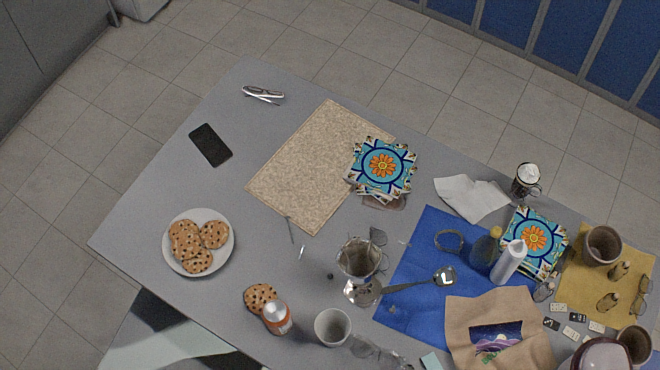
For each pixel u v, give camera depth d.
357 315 1.405
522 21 2.572
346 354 1.357
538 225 1.464
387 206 1.549
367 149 1.588
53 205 2.386
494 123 2.583
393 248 1.491
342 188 1.572
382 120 1.685
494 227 1.307
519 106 2.632
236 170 1.605
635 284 1.426
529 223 1.467
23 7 2.219
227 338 1.375
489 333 1.370
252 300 1.409
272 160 1.615
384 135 1.654
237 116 1.695
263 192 1.566
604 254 1.447
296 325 1.393
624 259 1.462
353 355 1.356
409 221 1.528
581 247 1.482
